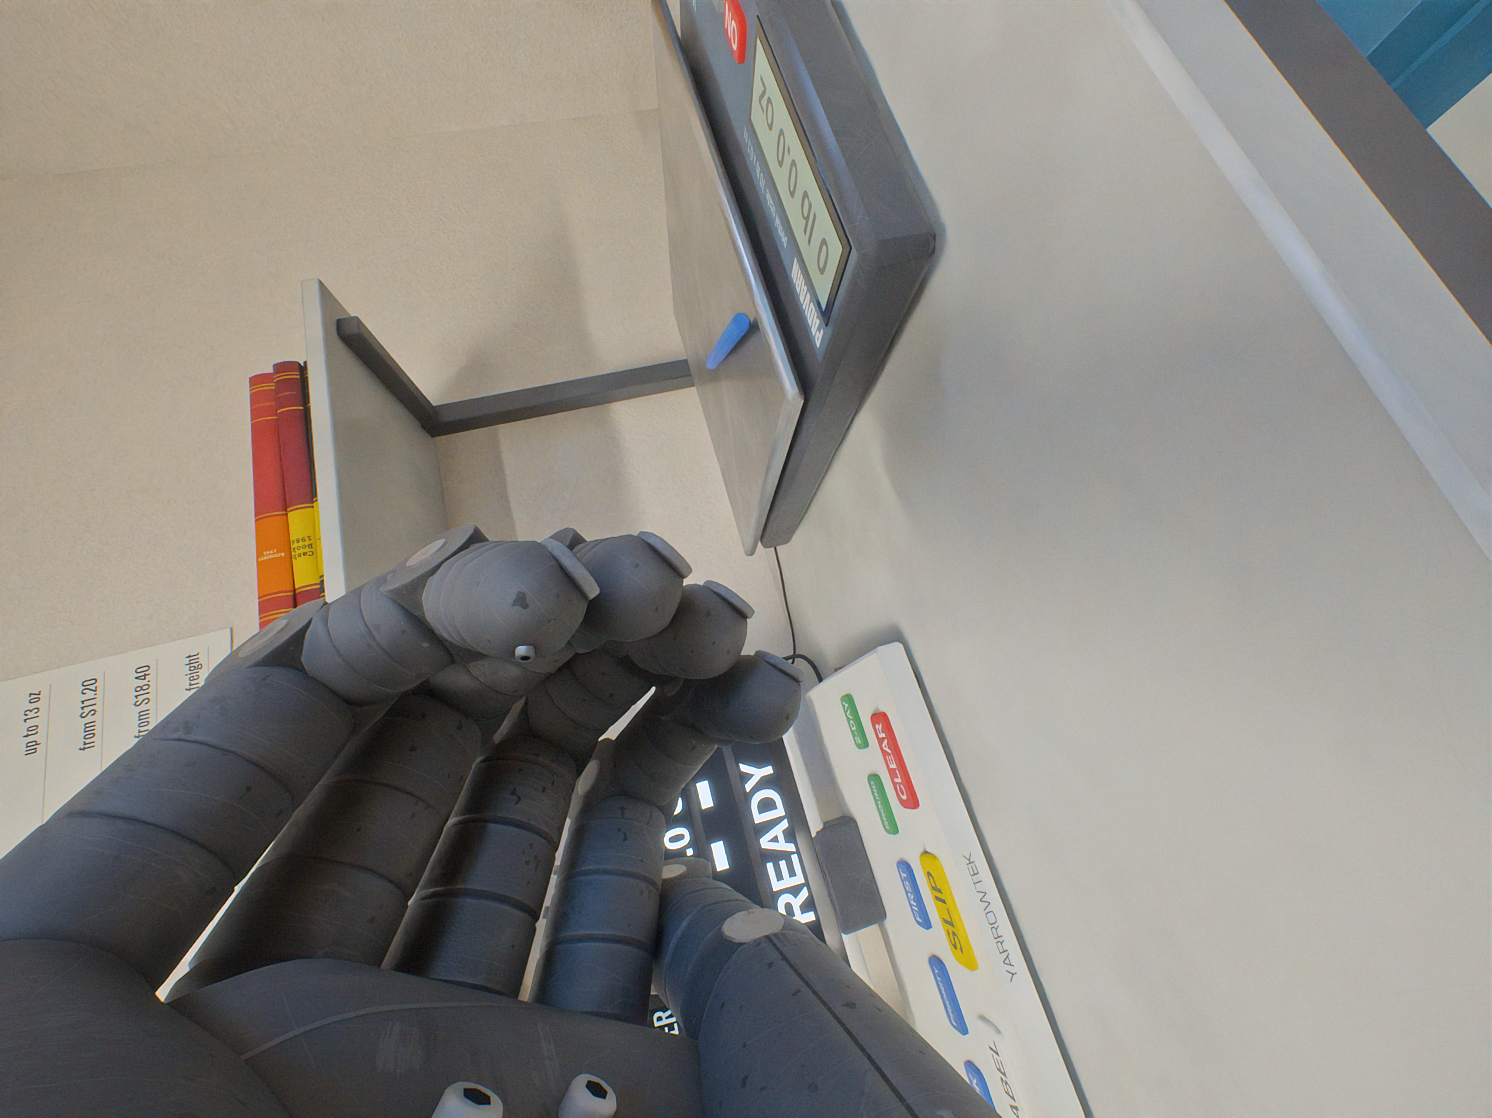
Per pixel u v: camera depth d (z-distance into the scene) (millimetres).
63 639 660
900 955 433
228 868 69
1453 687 103
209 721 73
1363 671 116
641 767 136
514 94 930
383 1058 55
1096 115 142
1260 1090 169
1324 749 127
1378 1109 135
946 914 316
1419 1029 122
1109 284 150
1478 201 194
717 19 285
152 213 850
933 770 318
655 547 96
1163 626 161
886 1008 82
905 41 207
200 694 77
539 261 888
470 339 833
